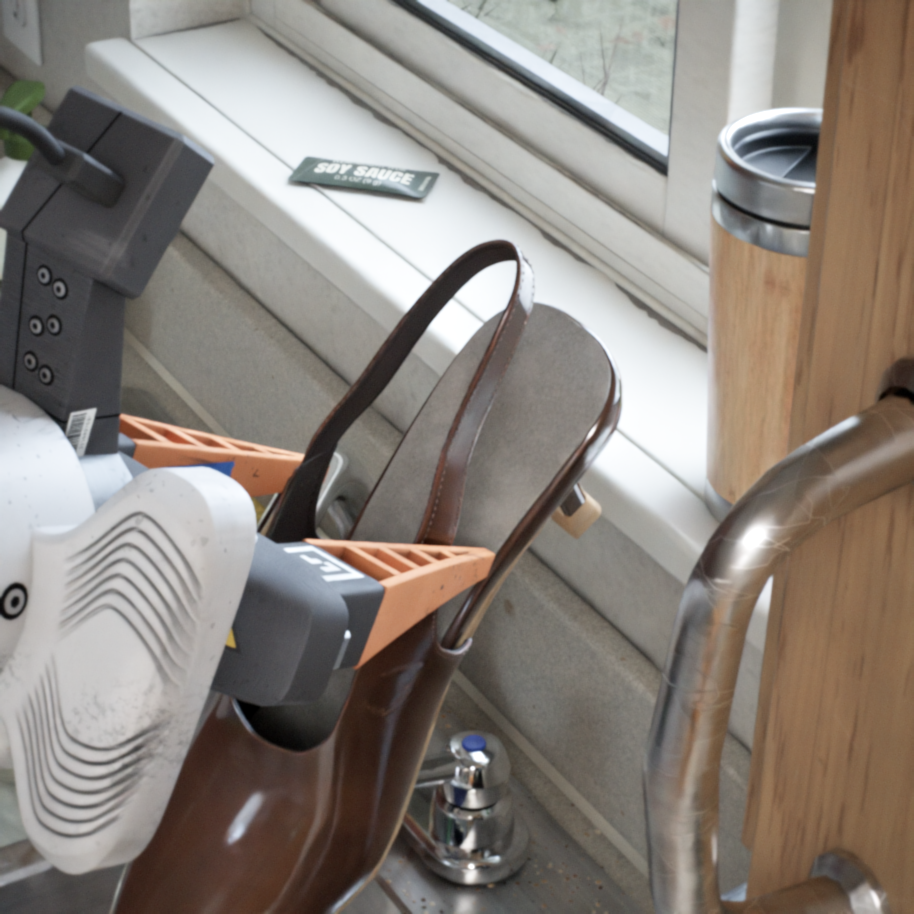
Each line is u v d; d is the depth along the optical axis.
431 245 1.229
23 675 0.483
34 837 0.482
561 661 1.139
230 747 0.687
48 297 0.500
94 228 0.490
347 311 1.299
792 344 0.933
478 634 1.213
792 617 0.379
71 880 1.122
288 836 0.682
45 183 0.499
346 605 0.549
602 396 0.658
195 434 0.644
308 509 0.678
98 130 0.497
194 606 0.465
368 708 0.661
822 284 0.348
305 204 1.270
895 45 0.318
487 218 1.258
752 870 0.412
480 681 1.226
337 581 0.551
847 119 0.332
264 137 1.346
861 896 0.376
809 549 0.370
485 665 1.216
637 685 1.082
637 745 1.094
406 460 0.686
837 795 0.381
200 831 0.693
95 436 0.518
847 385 0.349
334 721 0.713
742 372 0.952
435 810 1.101
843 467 0.322
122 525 0.468
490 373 0.621
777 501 0.320
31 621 0.481
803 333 0.390
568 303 1.176
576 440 0.658
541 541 1.170
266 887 0.687
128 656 0.466
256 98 1.395
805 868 0.396
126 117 0.495
